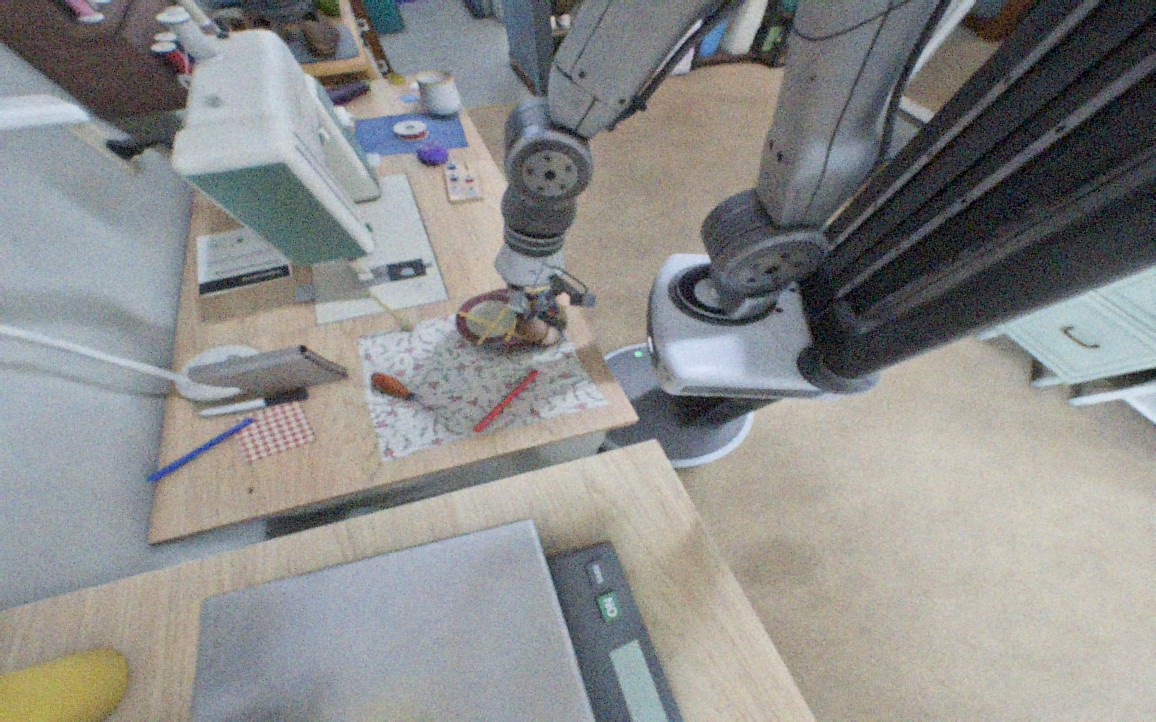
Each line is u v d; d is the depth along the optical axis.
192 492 0.440
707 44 2.422
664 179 1.908
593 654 0.251
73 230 0.480
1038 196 0.231
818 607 0.975
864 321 0.382
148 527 0.423
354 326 0.561
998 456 1.173
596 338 1.411
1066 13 0.224
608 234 1.702
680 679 0.269
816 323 0.443
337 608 0.255
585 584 0.275
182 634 0.284
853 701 0.880
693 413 0.917
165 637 0.284
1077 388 1.291
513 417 0.484
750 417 1.001
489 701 0.230
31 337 0.341
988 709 0.871
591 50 0.187
